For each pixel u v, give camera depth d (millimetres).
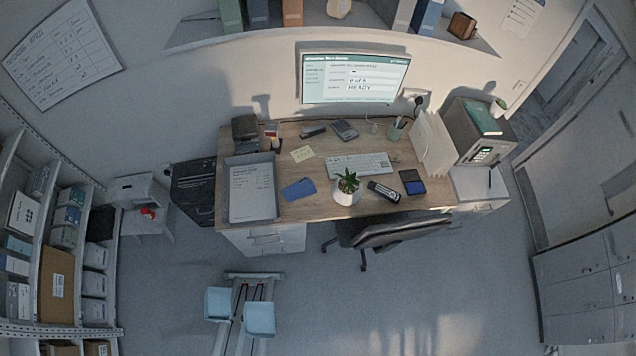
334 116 1280
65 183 1323
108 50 597
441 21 635
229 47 792
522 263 1781
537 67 779
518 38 647
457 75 980
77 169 1200
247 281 1629
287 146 1206
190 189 1332
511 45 705
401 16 502
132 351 1498
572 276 1195
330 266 1763
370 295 1700
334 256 1787
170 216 1861
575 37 1186
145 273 1705
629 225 607
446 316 1647
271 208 1091
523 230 1889
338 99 1065
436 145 1004
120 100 879
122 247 1765
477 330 1602
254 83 1006
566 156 1313
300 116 1271
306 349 1575
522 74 868
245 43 789
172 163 1480
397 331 1617
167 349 1529
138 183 1401
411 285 1725
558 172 1449
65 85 634
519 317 1619
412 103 1211
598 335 809
